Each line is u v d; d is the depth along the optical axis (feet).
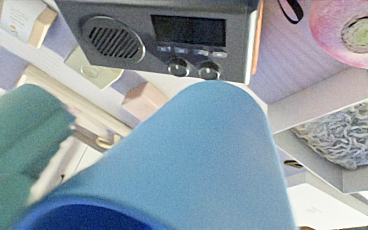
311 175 1.599
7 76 1.678
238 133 0.259
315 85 1.092
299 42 0.978
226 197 0.167
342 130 1.196
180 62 0.891
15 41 1.398
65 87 1.578
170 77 1.297
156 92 1.371
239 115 0.300
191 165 0.171
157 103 1.358
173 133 0.205
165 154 0.173
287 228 0.202
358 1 0.607
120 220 0.337
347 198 1.655
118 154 0.175
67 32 1.249
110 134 1.867
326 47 0.720
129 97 1.391
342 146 1.278
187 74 0.918
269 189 0.223
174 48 0.863
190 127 0.221
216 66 0.872
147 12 0.773
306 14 0.894
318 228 2.005
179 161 0.169
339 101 0.958
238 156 0.222
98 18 0.834
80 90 1.583
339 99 0.962
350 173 1.392
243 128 0.278
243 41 0.772
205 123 0.237
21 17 1.116
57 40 1.308
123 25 0.832
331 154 1.331
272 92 1.198
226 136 0.235
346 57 0.704
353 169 1.372
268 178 0.238
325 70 1.039
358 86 0.928
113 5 0.784
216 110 0.277
